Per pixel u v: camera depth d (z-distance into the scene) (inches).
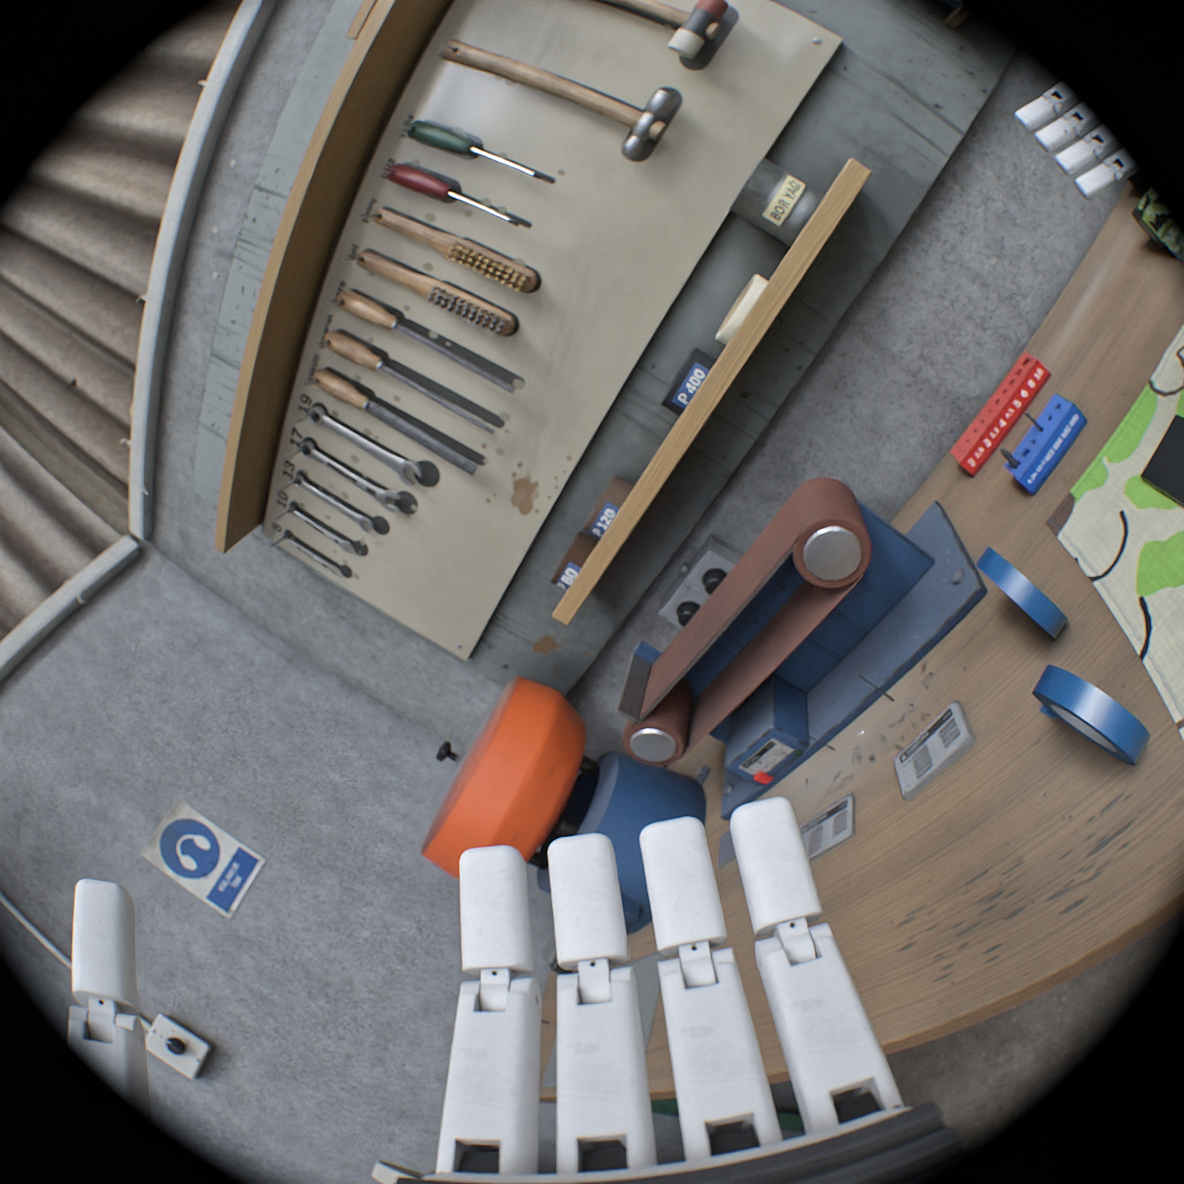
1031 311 24.32
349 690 52.43
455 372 32.67
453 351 32.01
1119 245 17.90
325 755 46.74
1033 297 23.86
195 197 30.38
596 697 46.14
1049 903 11.28
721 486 33.45
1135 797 10.34
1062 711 13.04
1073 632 15.73
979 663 20.05
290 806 41.97
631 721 30.15
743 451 32.05
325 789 44.60
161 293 33.89
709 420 31.60
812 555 22.54
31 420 53.43
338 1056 29.59
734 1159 2.03
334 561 42.36
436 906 41.98
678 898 4.38
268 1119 23.41
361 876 40.88
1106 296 18.65
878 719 24.73
